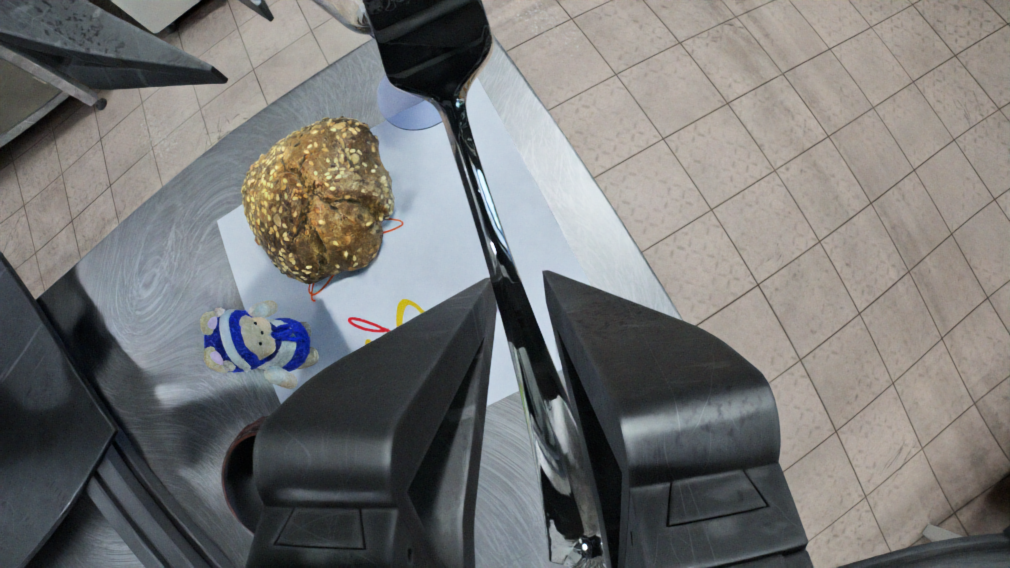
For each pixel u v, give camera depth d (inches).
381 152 14.82
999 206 45.94
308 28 56.73
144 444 14.29
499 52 14.97
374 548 2.26
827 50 50.53
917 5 50.29
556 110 52.06
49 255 56.56
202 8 59.66
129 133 57.70
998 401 42.98
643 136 50.85
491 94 14.78
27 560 12.32
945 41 49.29
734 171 49.50
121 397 14.60
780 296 47.34
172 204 15.38
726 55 51.38
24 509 12.47
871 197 47.71
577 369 3.68
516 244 14.06
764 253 48.08
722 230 48.80
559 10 53.84
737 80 50.85
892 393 44.62
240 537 13.58
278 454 2.46
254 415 14.07
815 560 42.98
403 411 2.65
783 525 2.04
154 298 14.96
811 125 49.43
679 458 2.32
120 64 4.29
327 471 2.42
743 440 2.30
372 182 13.87
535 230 14.07
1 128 51.98
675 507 2.24
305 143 13.70
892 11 50.48
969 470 42.31
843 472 44.08
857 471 43.90
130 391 14.60
